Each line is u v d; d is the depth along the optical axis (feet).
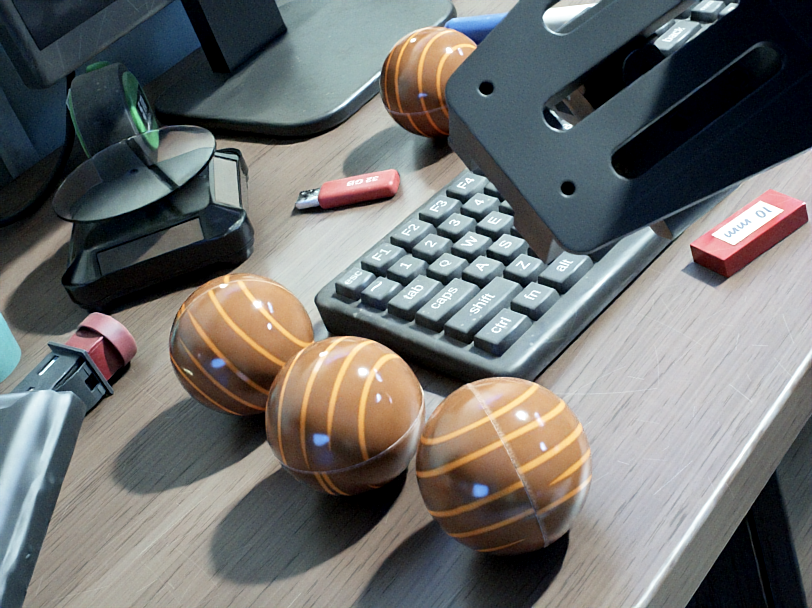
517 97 0.798
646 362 1.744
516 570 1.510
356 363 1.603
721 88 0.851
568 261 1.871
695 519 1.496
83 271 2.236
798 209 1.873
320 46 2.867
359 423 1.574
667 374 1.712
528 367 1.760
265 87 2.770
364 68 2.702
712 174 0.787
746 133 0.793
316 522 1.675
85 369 2.007
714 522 1.517
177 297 2.241
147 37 3.140
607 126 0.794
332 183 2.352
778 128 0.794
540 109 0.796
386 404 1.591
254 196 2.464
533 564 1.510
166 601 1.637
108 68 2.608
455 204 2.068
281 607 1.571
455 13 2.849
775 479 1.800
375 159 2.444
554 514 1.428
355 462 1.583
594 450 1.635
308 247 2.251
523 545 1.444
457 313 1.839
